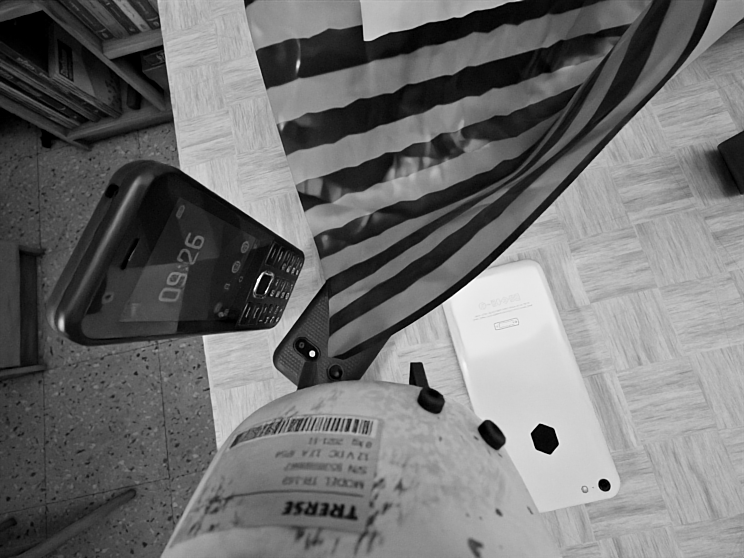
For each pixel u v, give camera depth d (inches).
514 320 6.50
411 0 5.20
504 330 6.49
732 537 5.86
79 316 2.73
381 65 5.79
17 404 39.40
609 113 4.13
